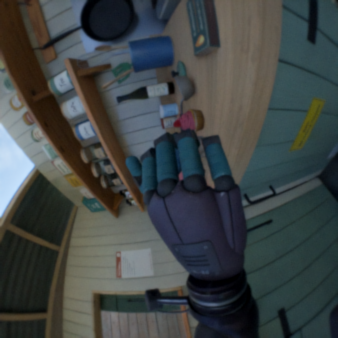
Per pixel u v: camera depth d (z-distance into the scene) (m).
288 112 0.150
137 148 0.832
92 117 0.447
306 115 0.152
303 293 0.169
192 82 0.274
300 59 0.078
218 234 0.074
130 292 0.653
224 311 0.060
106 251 0.882
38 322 0.377
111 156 0.614
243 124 0.150
